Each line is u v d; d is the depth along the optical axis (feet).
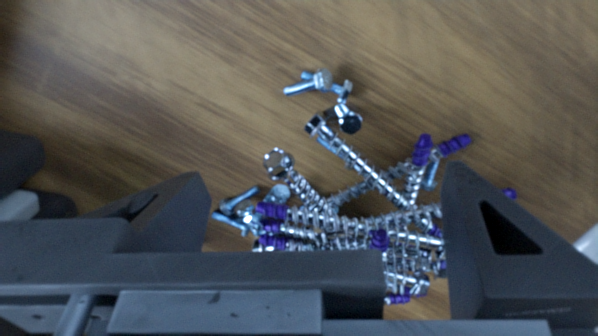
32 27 0.547
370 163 0.627
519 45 0.523
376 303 0.254
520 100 0.561
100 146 0.639
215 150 0.631
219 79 0.570
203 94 0.583
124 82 0.581
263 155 0.630
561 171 0.615
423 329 0.238
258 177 0.652
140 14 0.530
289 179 0.526
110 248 0.272
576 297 0.295
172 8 0.524
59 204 0.648
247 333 0.230
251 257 0.253
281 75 0.562
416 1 0.503
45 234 0.284
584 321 0.328
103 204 0.700
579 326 0.336
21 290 0.263
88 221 0.287
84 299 0.265
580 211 0.651
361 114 0.585
